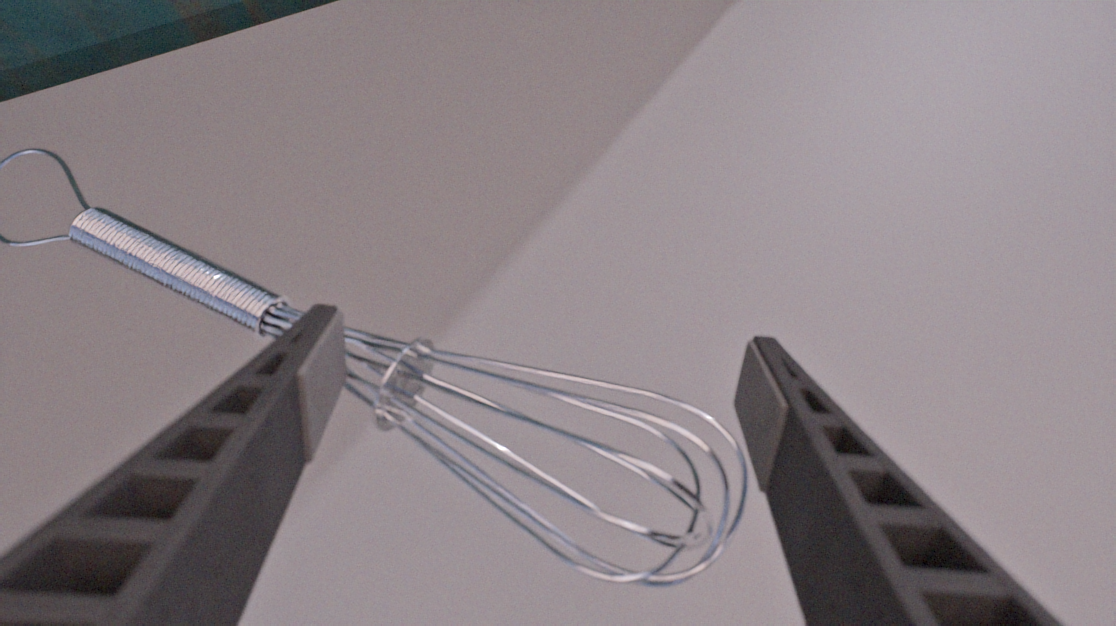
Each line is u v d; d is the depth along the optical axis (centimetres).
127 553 7.7
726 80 44.4
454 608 34.5
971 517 35.6
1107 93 43.7
